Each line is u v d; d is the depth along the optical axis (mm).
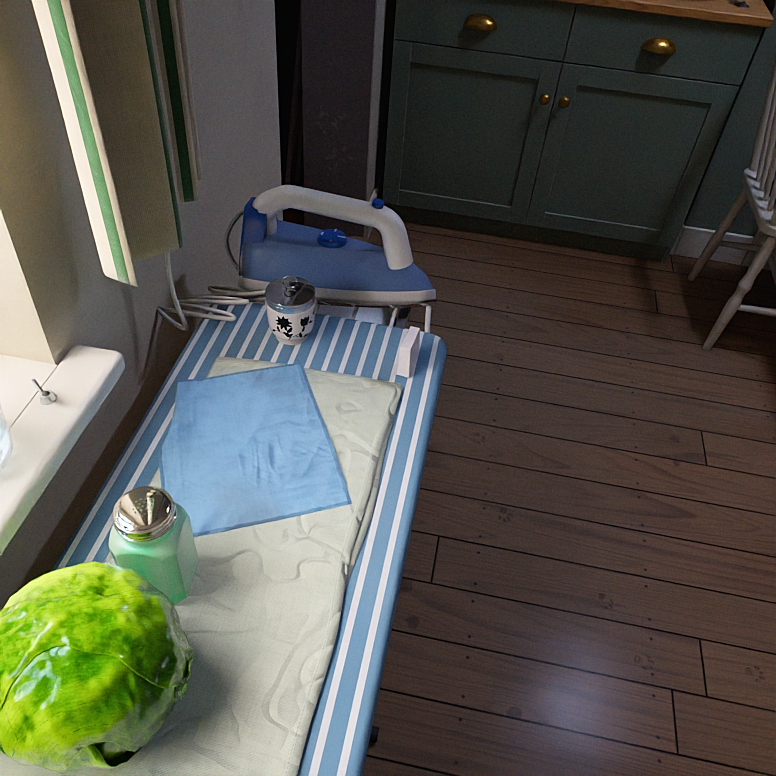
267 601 684
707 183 2538
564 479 1930
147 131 577
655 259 2697
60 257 741
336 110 2367
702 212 2615
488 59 2293
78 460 855
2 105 613
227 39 1067
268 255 998
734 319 2475
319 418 853
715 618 1666
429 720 1464
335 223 2668
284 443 823
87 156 545
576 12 2153
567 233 2694
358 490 782
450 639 1590
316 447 821
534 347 2306
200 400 862
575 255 2694
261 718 608
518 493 1888
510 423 2064
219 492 769
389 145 2558
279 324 911
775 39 2194
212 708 612
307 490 777
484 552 1754
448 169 2586
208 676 631
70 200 740
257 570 707
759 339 2406
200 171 746
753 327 2450
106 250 604
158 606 557
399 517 765
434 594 1665
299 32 2310
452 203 2667
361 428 846
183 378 892
